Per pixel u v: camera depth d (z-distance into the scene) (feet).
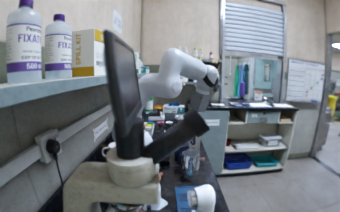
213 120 5.912
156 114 5.211
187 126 0.709
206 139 6.069
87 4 2.105
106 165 0.838
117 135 0.687
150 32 6.451
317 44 6.354
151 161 0.716
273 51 6.456
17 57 0.702
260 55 6.350
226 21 6.210
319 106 7.010
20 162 1.013
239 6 6.049
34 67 0.797
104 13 2.773
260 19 6.169
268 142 6.946
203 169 2.507
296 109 5.776
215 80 2.265
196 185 2.114
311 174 6.013
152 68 6.747
